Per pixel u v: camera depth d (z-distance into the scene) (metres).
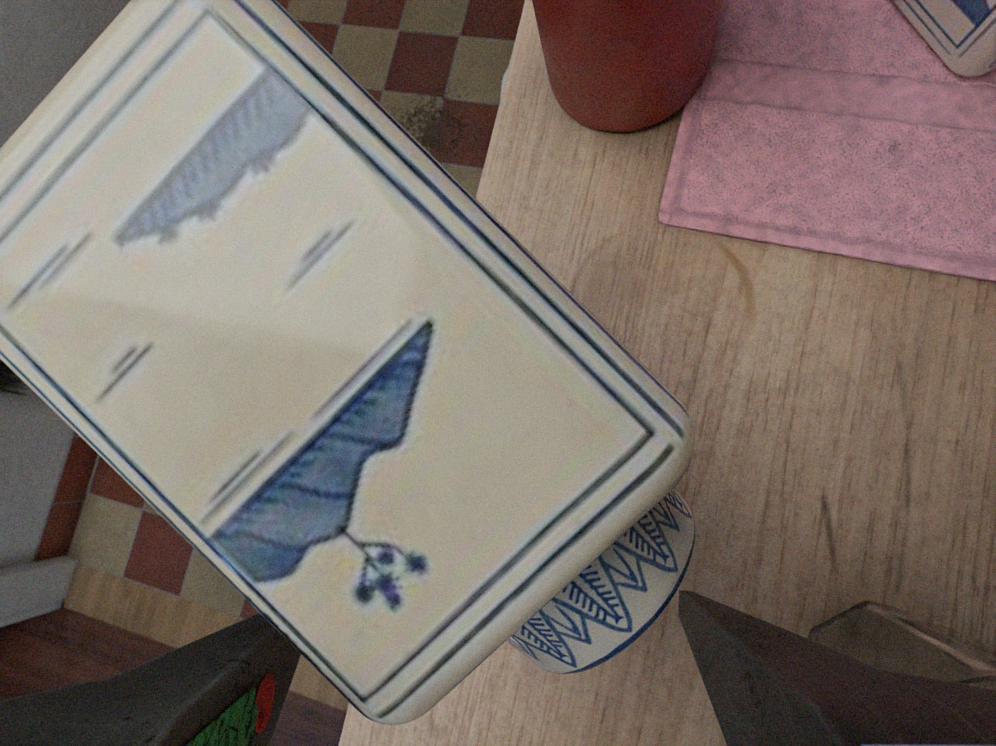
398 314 0.086
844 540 0.232
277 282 0.087
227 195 0.086
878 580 0.228
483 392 0.087
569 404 0.087
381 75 1.294
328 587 0.091
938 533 0.227
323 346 0.087
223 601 1.192
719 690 0.105
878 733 0.069
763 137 0.258
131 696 0.079
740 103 0.262
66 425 1.211
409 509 0.089
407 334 0.087
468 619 0.091
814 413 0.241
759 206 0.254
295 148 0.085
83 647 1.237
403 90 1.278
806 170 0.252
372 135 0.086
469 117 1.238
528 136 0.282
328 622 0.092
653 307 0.260
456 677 0.094
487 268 0.086
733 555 0.239
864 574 0.230
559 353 0.087
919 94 0.248
